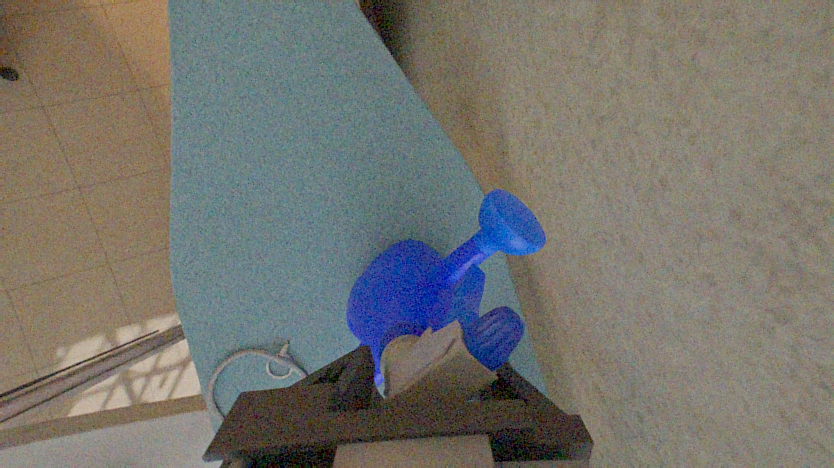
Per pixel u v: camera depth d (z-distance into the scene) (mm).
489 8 316
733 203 152
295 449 78
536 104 282
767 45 127
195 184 319
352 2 329
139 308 1128
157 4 1124
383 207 333
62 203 1109
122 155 1120
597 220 247
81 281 1116
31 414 549
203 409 425
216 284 321
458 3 387
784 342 153
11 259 1102
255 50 322
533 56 266
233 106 321
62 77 1106
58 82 1106
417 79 757
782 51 124
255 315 324
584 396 376
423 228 336
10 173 1099
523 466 73
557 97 250
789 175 131
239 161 322
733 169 147
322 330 329
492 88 361
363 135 330
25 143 1101
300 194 326
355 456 74
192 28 318
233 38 320
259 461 83
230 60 320
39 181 1104
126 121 1120
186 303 320
